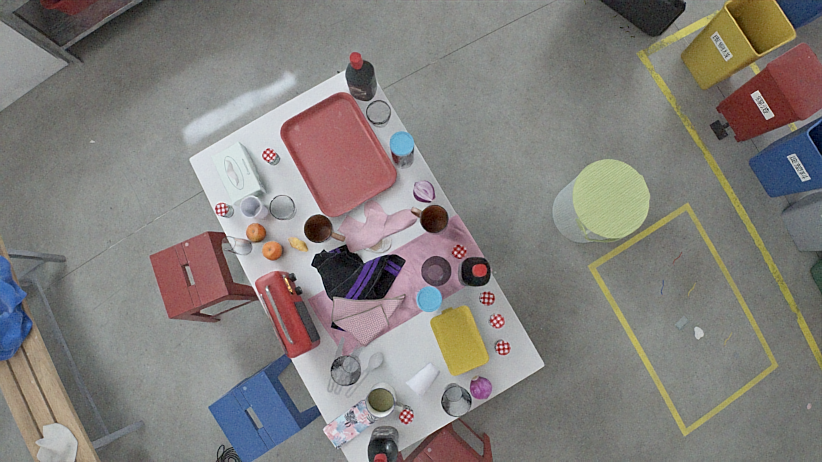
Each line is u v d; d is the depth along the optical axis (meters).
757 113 1.998
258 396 1.663
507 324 1.425
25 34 1.978
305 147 1.491
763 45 2.024
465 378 1.406
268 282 1.289
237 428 1.649
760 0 1.915
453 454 1.636
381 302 1.426
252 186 1.417
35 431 1.682
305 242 1.458
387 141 1.496
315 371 1.411
